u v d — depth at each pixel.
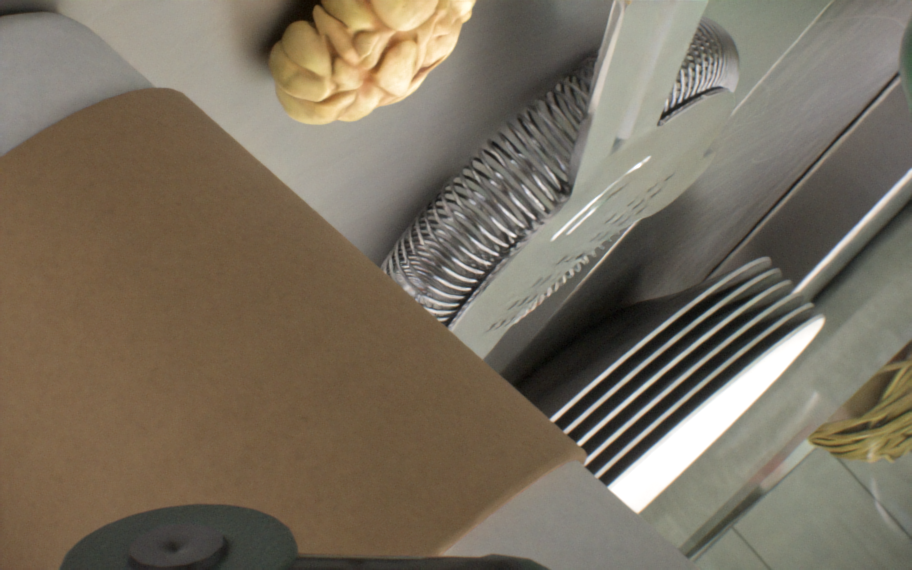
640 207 0.473
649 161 0.437
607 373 0.660
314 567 0.109
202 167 0.213
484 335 0.457
